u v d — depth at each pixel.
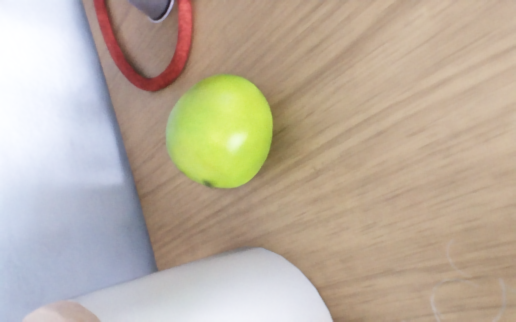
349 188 0.204
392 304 0.191
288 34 0.229
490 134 0.162
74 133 0.353
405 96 0.184
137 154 0.347
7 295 0.265
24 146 0.315
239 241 0.262
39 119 0.335
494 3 0.161
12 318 0.262
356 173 0.202
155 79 0.306
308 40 0.219
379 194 0.194
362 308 0.202
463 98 0.168
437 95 0.174
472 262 0.168
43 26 0.383
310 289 0.213
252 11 0.248
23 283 0.273
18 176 0.301
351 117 0.203
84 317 0.142
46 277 0.284
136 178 0.349
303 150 0.224
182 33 0.282
